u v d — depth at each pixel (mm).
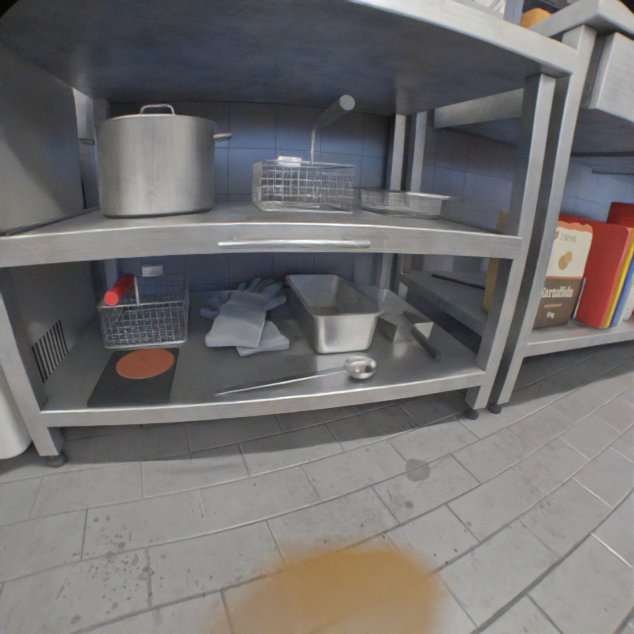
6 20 373
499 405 806
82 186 895
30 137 553
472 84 609
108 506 494
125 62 547
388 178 1113
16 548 399
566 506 529
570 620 358
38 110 573
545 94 497
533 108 511
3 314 417
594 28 468
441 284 1151
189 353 733
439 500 566
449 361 767
